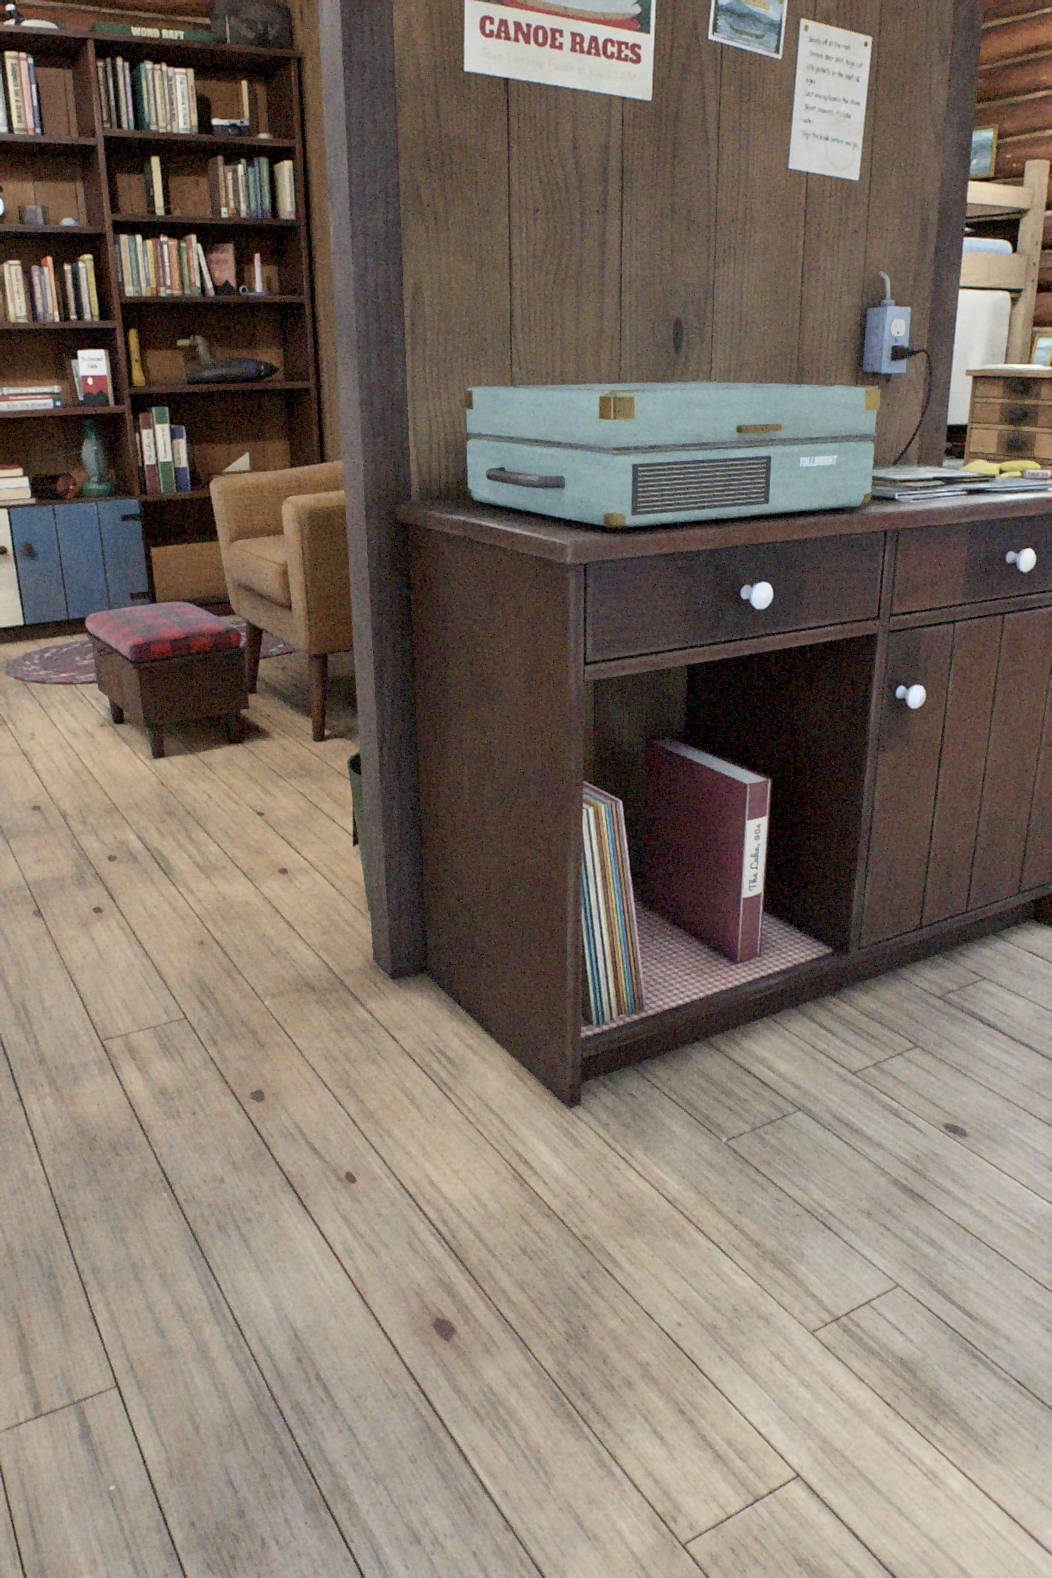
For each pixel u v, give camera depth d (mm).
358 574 1700
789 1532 988
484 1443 1078
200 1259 1305
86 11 3970
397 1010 1804
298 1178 1436
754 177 1797
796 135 1812
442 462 1676
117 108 3897
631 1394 1129
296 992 1857
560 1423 1098
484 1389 1136
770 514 1478
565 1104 1576
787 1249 1312
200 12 4141
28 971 1925
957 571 1643
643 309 1768
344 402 1631
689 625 1428
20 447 4228
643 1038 1652
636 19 1623
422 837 1816
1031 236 5087
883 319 1956
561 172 1637
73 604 4200
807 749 1762
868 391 1444
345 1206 1387
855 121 1860
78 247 4130
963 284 4973
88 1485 1035
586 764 1930
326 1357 1174
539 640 1406
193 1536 989
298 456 4664
